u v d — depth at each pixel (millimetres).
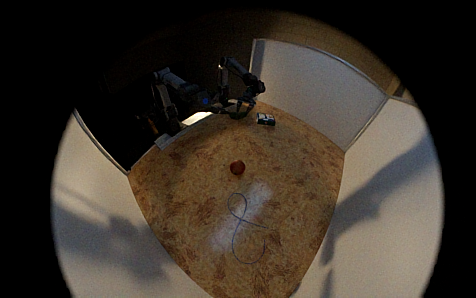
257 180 506
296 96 622
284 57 330
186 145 559
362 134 452
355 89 235
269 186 500
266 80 619
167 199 439
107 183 209
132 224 267
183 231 401
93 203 104
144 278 156
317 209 483
